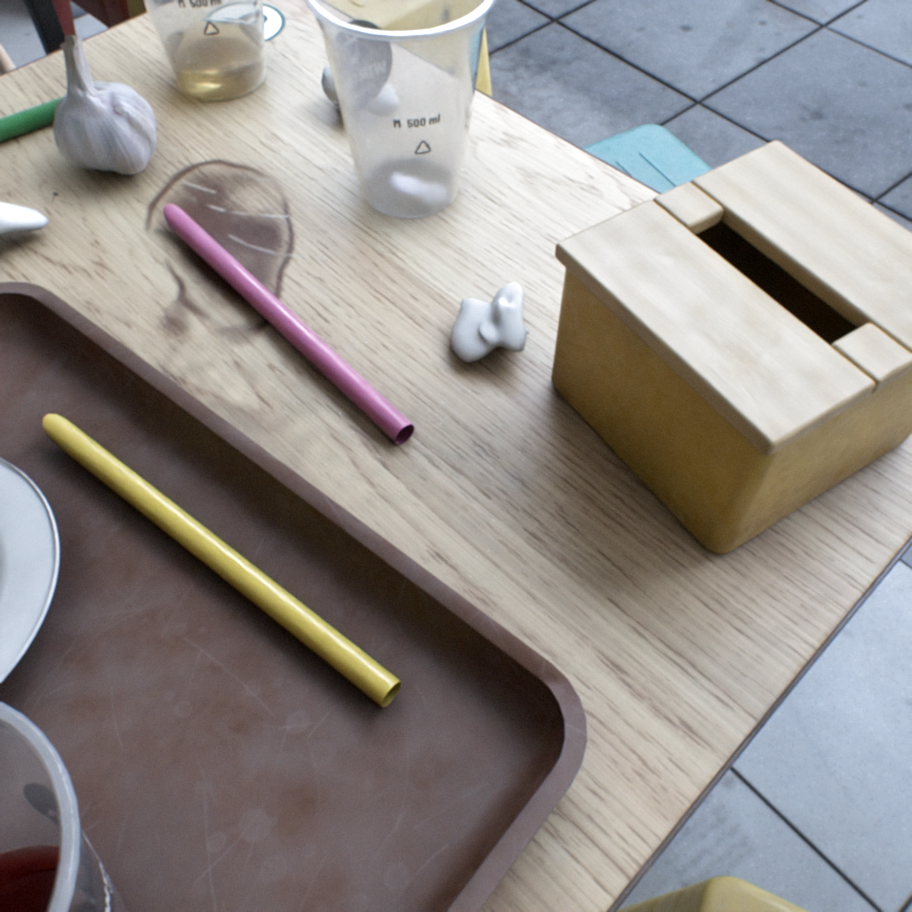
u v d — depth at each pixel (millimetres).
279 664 370
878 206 1642
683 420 371
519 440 439
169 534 397
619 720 359
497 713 357
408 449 436
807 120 1792
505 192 548
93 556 399
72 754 349
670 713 360
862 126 1779
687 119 1798
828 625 382
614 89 1859
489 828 328
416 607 375
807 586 393
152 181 554
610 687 367
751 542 406
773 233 392
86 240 523
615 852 331
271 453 435
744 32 1975
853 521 412
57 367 463
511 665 353
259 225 530
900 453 434
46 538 383
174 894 321
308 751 349
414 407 452
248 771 345
